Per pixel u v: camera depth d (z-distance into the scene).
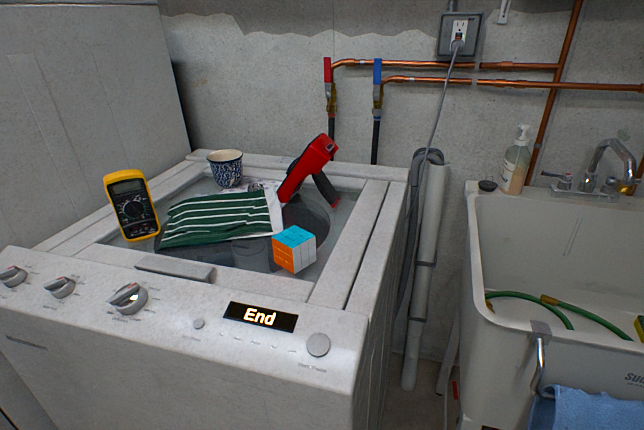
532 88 0.939
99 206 0.874
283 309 0.522
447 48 0.891
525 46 0.898
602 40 0.851
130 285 0.541
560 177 0.966
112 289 0.577
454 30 0.866
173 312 0.538
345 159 1.188
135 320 0.535
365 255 0.673
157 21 0.971
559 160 1.009
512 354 0.638
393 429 1.301
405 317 1.466
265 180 0.980
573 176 1.019
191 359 0.500
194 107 1.247
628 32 0.830
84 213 0.837
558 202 0.957
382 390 1.109
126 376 0.586
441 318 1.416
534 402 0.655
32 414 0.783
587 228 0.965
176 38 1.139
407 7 0.926
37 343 0.616
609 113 0.920
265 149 1.253
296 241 0.625
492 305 1.073
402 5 0.927
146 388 0.588
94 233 0.749
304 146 1.205
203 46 1.128
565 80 0.911
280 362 0.473
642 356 0.563
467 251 0.963
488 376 0.688
